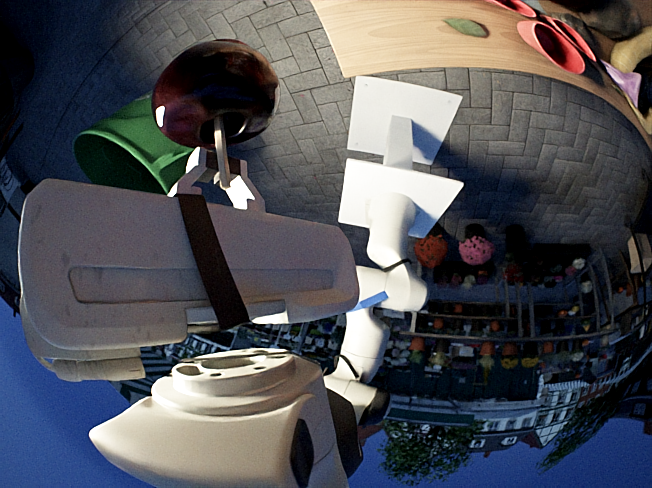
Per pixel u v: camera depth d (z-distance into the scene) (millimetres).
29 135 1346
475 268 2149
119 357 68
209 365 111
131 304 71
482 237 1571
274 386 88
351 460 114
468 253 1547
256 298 114
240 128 140
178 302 85
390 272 597
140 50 780
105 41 551
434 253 1619
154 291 81
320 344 6519
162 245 87
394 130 974
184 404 67
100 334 58
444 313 2161
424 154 1250
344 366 539
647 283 837
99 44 545
